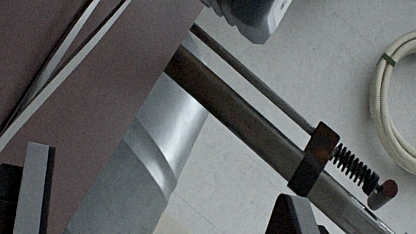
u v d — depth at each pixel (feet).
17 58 0.908
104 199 2.958
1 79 0.895
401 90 8.862
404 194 8.546
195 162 8.570
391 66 8.570
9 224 0.441
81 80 1.195
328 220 8.447
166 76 3.119
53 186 1.361
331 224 8.437
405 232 7.990
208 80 1.872
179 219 8.403
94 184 2.903
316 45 8.969
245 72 1.953
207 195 8.480
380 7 9.125
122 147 2.985
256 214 8.442
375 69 8.797
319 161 1.851
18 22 0.856
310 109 8.767
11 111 0.980
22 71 0.945
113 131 1.575
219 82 1.878
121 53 1.328
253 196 8.492
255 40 0.727
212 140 8.640
